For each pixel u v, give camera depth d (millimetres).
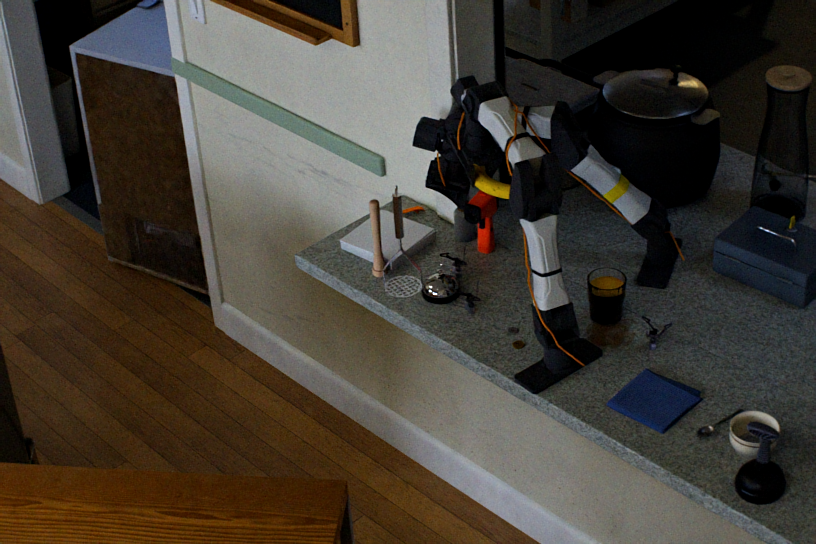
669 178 3474
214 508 2672
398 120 3589
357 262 3465
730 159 3757
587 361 3088
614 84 3551
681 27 6469
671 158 3450
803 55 6189
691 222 3522
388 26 3457
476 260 3443
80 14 6619
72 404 4507
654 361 3089
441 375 3939
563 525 3791
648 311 3236
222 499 2691
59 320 4885
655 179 3477
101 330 4825
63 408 4493
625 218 3322
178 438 4348
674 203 3533
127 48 4628
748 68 6110
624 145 3466
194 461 4258
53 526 2649
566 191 3672
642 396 2982
